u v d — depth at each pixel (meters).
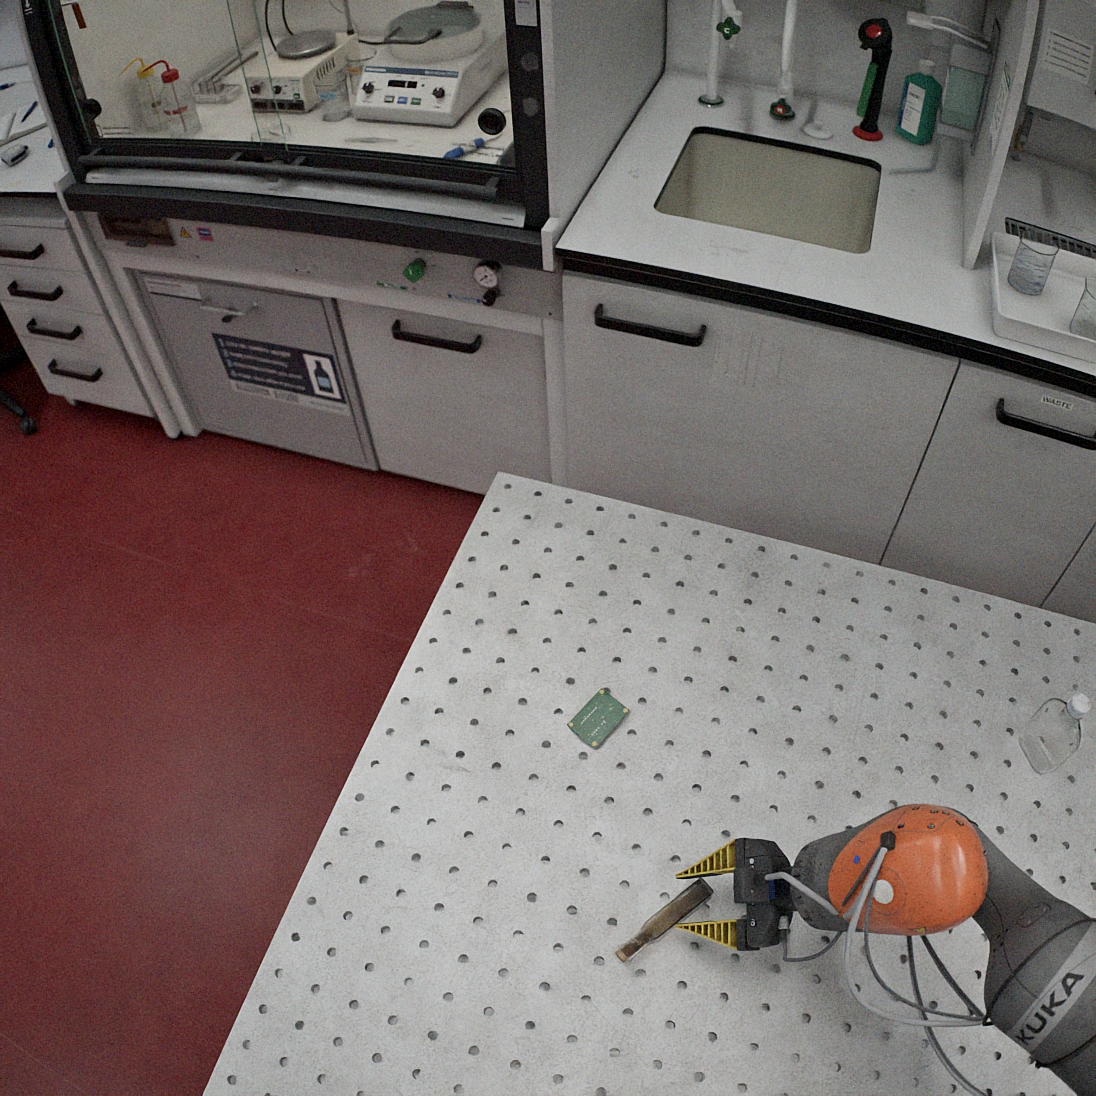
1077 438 1.407
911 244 1.512
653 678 1.241
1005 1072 0.896
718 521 1.992
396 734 1.205
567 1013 0.987
